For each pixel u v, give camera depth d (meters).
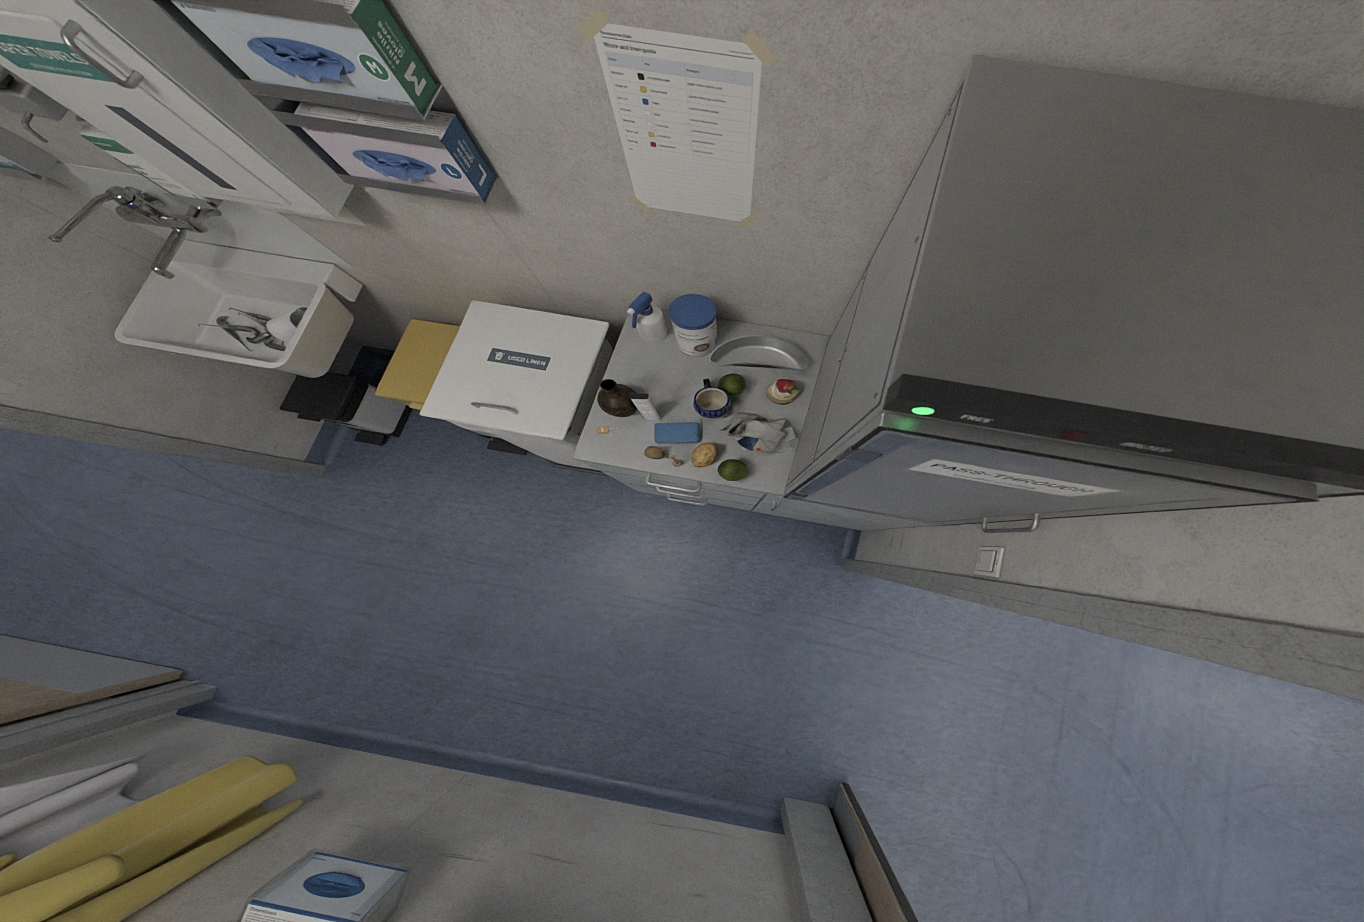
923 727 1.826
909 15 0.473
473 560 1.947
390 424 1.970
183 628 1.889
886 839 1.749
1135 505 0.531
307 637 1.884
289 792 1.432
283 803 1.381
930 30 0.483
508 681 1.854
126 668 1.782
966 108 0.475
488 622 1.898
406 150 0.714
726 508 1.995
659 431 1.100
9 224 1.056
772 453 1.119
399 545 1.959
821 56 0.527
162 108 0.660
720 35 0.524
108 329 1.259
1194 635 0.490
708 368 1.162
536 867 1.309
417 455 2.036
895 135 0.607
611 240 0.945
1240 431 0.371
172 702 1.696
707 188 0.757
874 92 0.557
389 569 1.939
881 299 0.587
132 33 0.572
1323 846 1.749
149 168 0.885
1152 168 0.462
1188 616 0.502
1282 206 0.454
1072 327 0.427
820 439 0.748
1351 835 1.757
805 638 1.890
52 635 1.882
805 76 0.552
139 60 0.589
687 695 1.846
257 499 1.995
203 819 1.145
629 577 1.936
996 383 0.416
